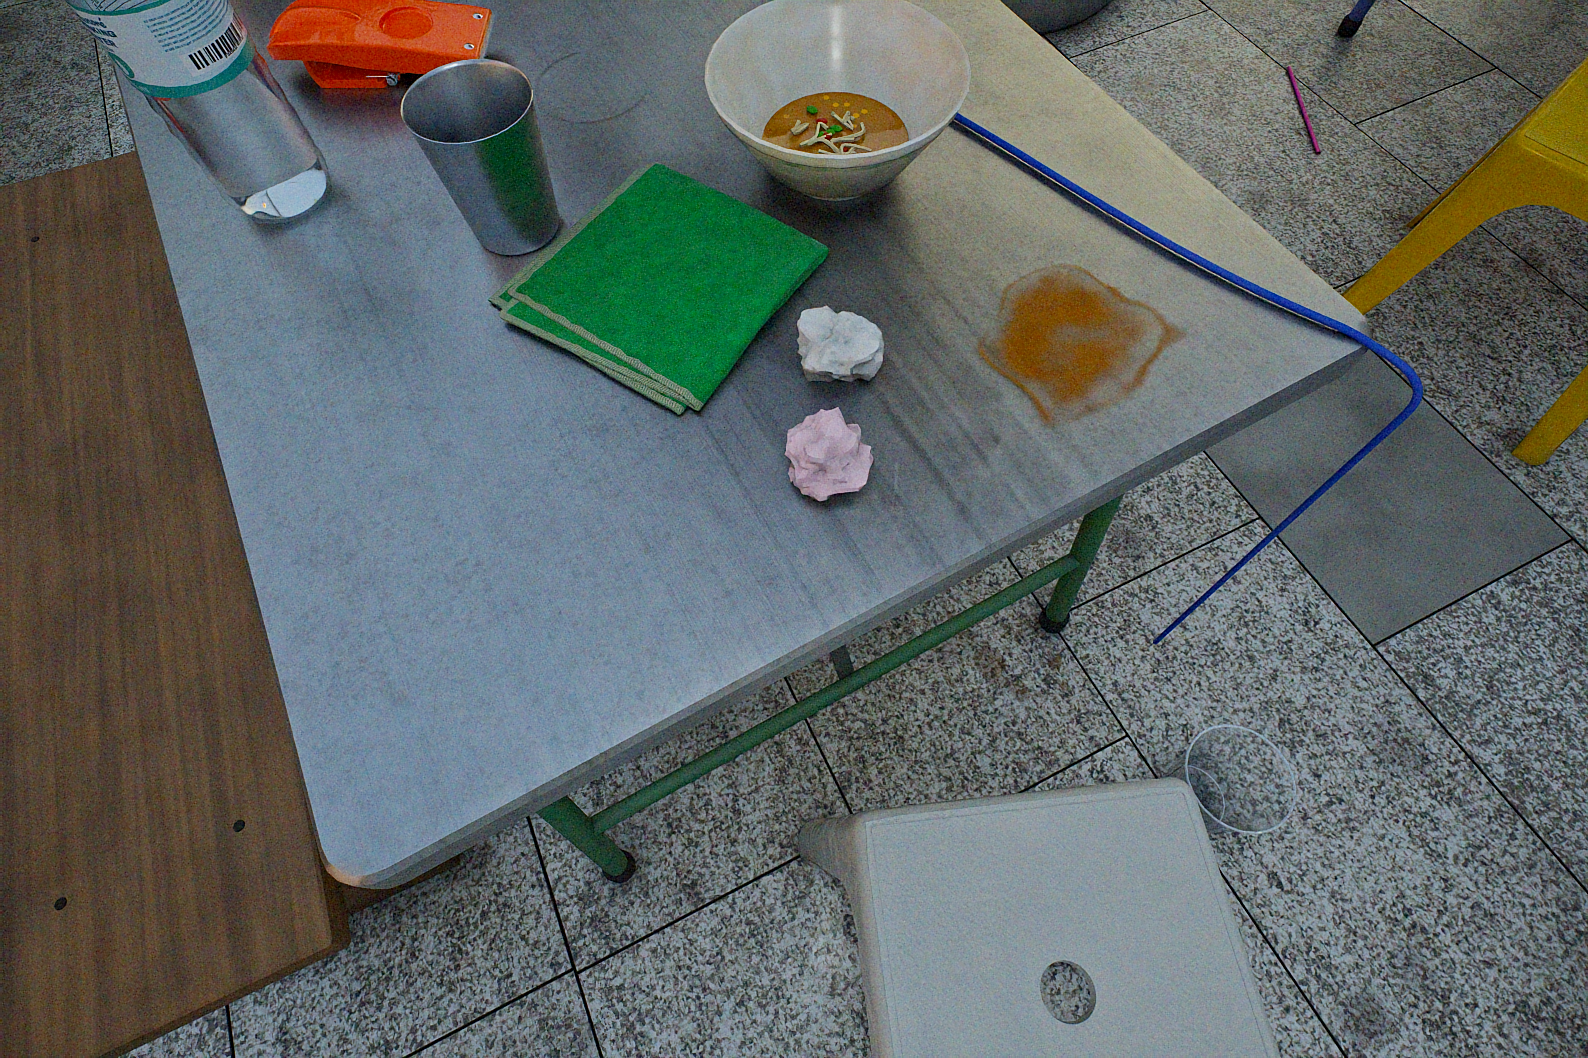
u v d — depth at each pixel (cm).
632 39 60.7
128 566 65.6
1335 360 45.8
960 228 51.1
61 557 66.1
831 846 65.4
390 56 55.9
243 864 55.1
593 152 55.0
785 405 45.0
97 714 60.1
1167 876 53.9
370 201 53.1
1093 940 52.2
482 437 44.4
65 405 73.2
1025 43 59.6
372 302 49.0
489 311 48.6
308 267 50.4
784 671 39.5
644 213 51.0
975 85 57.5
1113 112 55.9
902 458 43.3
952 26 60.7
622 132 55.8
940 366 46.1
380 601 40.0
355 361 47.0
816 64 53.7
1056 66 58.3
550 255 49.5
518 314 47.5
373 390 46.0
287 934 53.1
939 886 53.8
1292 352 46.1
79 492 68.9
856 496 42.2
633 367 45.6
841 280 49.2
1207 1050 49.5
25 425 72.2
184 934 53.2
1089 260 49.6
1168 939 52.2
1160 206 51.6
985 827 55.3
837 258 50.1
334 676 38.2
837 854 62.7
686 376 45.0
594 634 39.0
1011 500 42.0
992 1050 49.6
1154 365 45.8
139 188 86.2
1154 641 81.6
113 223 83.8
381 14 56.8
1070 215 51.4
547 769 36.1
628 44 60.4
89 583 65.0
